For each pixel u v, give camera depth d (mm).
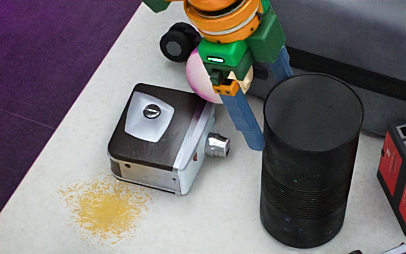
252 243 1083
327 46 1067
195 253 1076
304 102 1013
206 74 1083
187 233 1093
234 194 1124
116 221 1104
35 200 1124
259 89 1178
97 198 1124
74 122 1194
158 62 1252
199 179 1138
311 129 1051
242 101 896
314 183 963
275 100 985
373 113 1124
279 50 875
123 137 1112
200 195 1124
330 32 1047
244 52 862
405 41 1011
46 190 1133
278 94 981
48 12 2087
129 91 1223
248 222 1100
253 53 871
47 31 2053
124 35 1283
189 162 1088
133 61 1254
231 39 846
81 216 1109
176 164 1083
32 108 1924
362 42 1039
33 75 1977
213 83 878
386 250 1074
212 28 832
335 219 1041
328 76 973
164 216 1107
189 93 1147
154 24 1294
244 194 1124
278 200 1011
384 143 1078
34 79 1971
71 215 1111
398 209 1085
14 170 1832
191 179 1118
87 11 2087
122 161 1100
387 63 1049
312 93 1000
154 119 1124
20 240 1091
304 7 1034
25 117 1910
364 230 1090
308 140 1068
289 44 1090
